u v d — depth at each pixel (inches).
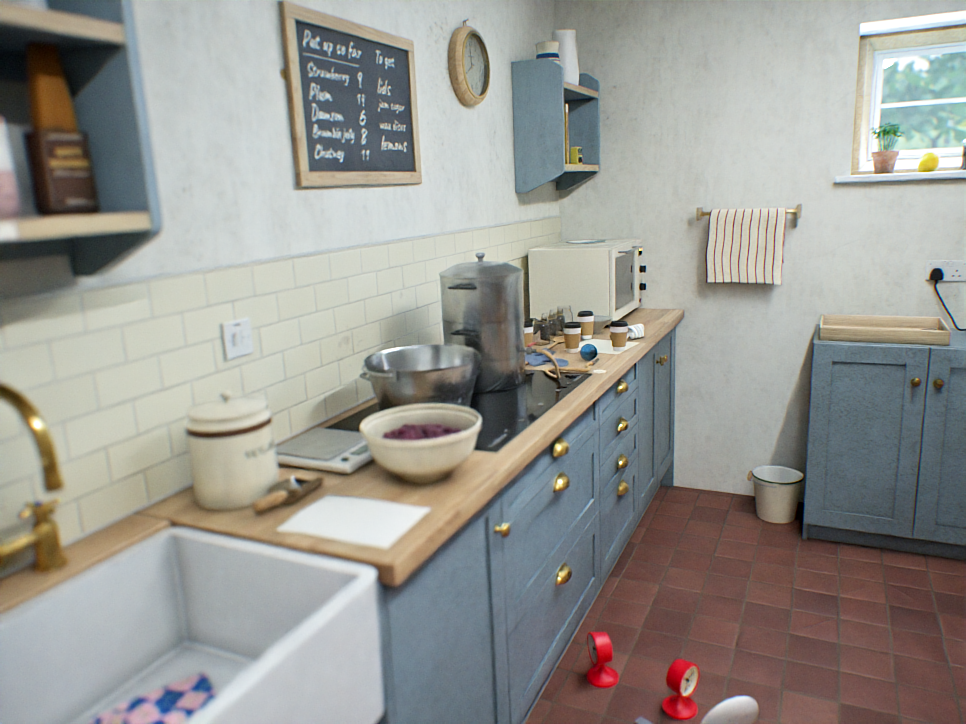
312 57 74.87
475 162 110.80
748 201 130.46
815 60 121.42
